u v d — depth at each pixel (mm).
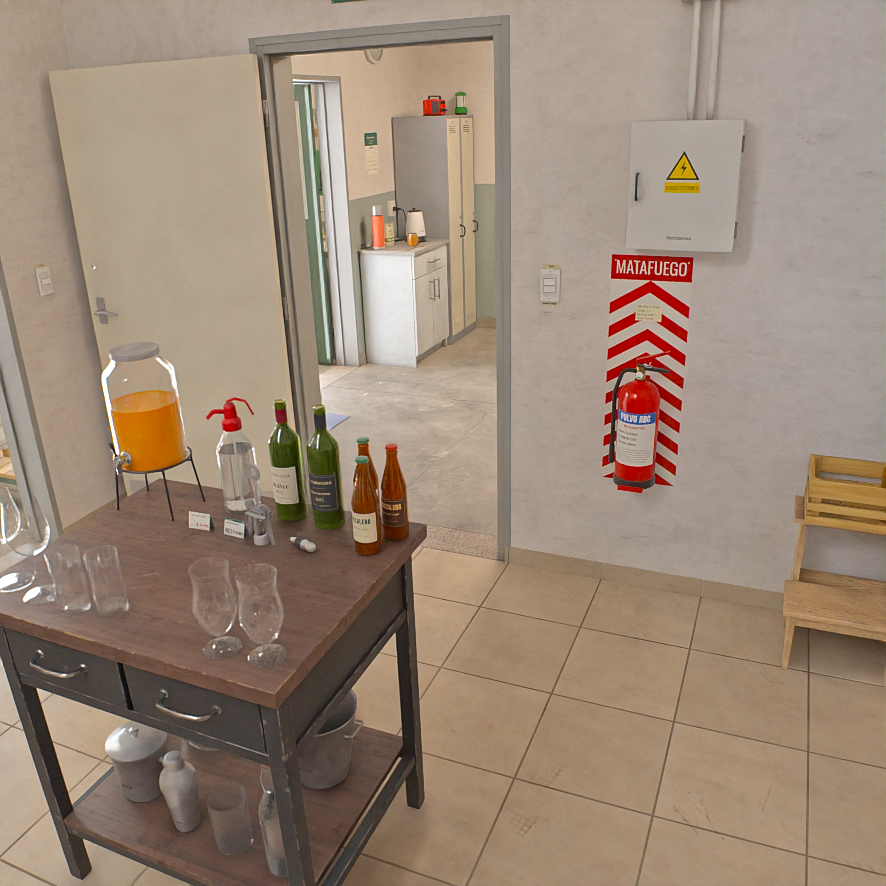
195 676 1443
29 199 3309
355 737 2190
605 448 3080
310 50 2988
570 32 2588
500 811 2208
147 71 3102
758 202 2557
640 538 3163
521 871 2023
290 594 1663
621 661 2798
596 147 2691
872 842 2044
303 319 3540
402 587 1944
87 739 2515
